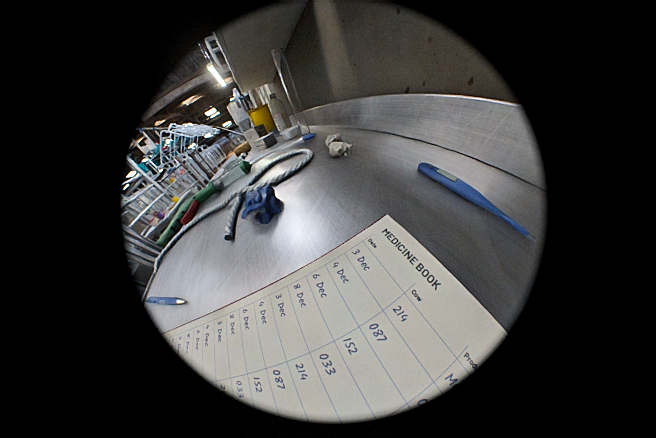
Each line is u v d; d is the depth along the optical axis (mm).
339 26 132
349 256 67
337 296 54
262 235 112
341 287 57
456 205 82
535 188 58
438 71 95
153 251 715
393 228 72
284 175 176
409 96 143
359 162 162
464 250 58
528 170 61
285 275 79
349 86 235
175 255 127
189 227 169
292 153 247
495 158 90
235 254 102
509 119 59
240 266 91
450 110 109
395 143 185
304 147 277
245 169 247
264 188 124
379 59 141
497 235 54
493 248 51
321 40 183
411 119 166
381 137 216
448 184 91
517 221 52
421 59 99
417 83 128
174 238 151
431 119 139
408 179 117
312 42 203
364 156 172
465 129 106
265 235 111
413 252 59
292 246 96
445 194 92
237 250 105
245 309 55
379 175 132
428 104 128
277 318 50
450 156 130
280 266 85
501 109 61
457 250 60
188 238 149
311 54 238
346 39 148
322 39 179
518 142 61
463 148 122
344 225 98
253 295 61
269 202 124
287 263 86
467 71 70
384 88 177
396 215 92
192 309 65
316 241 94
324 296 55
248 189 165
